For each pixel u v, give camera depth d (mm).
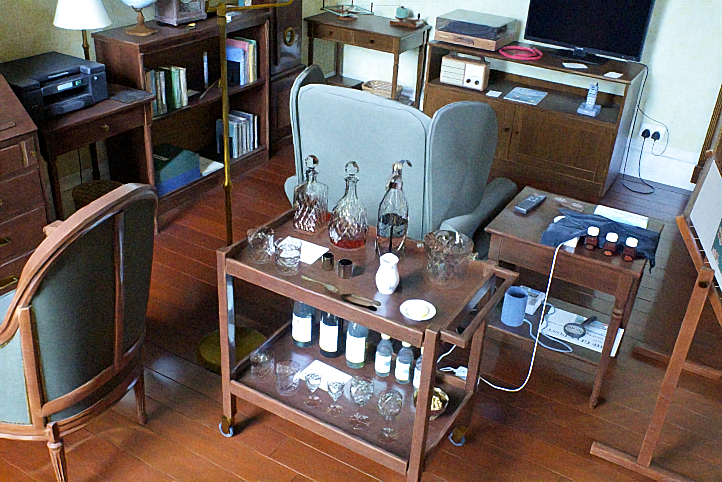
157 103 3656
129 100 3250
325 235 2332
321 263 2177
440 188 2486
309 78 2636
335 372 2442
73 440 2426
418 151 2410
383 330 1909
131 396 2629
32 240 2907
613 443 2571
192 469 2348
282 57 4557
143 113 3351
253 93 4423
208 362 2793
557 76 4765
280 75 4589
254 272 2070
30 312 1783
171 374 2748
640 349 3032
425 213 2555
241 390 2316
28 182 2811
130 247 1986
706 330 3230
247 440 2474
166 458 2382
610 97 4603
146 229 2059
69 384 1992
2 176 2708
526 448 2523
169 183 3876
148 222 2063
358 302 2006
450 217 2607
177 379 2726
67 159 3635
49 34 3340
